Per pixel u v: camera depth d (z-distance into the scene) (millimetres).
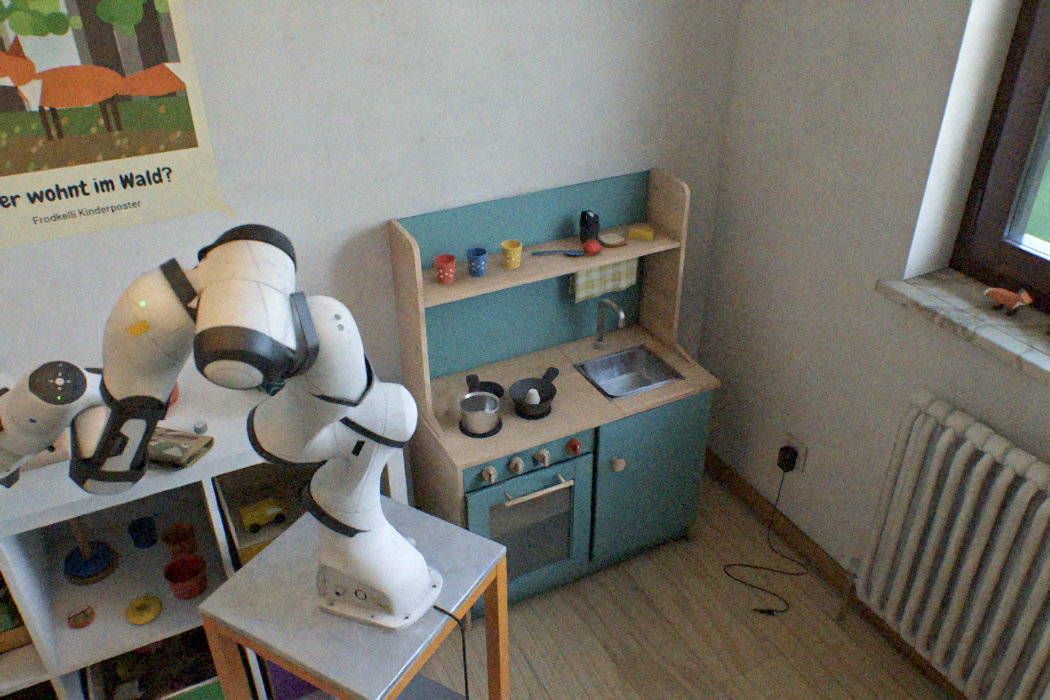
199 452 1630
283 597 1503
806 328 2243
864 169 1945
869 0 1822
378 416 1331
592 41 2026
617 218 2275
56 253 1707
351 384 1194
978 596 1788
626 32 2056
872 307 2025
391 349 2174
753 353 2466
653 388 2205
